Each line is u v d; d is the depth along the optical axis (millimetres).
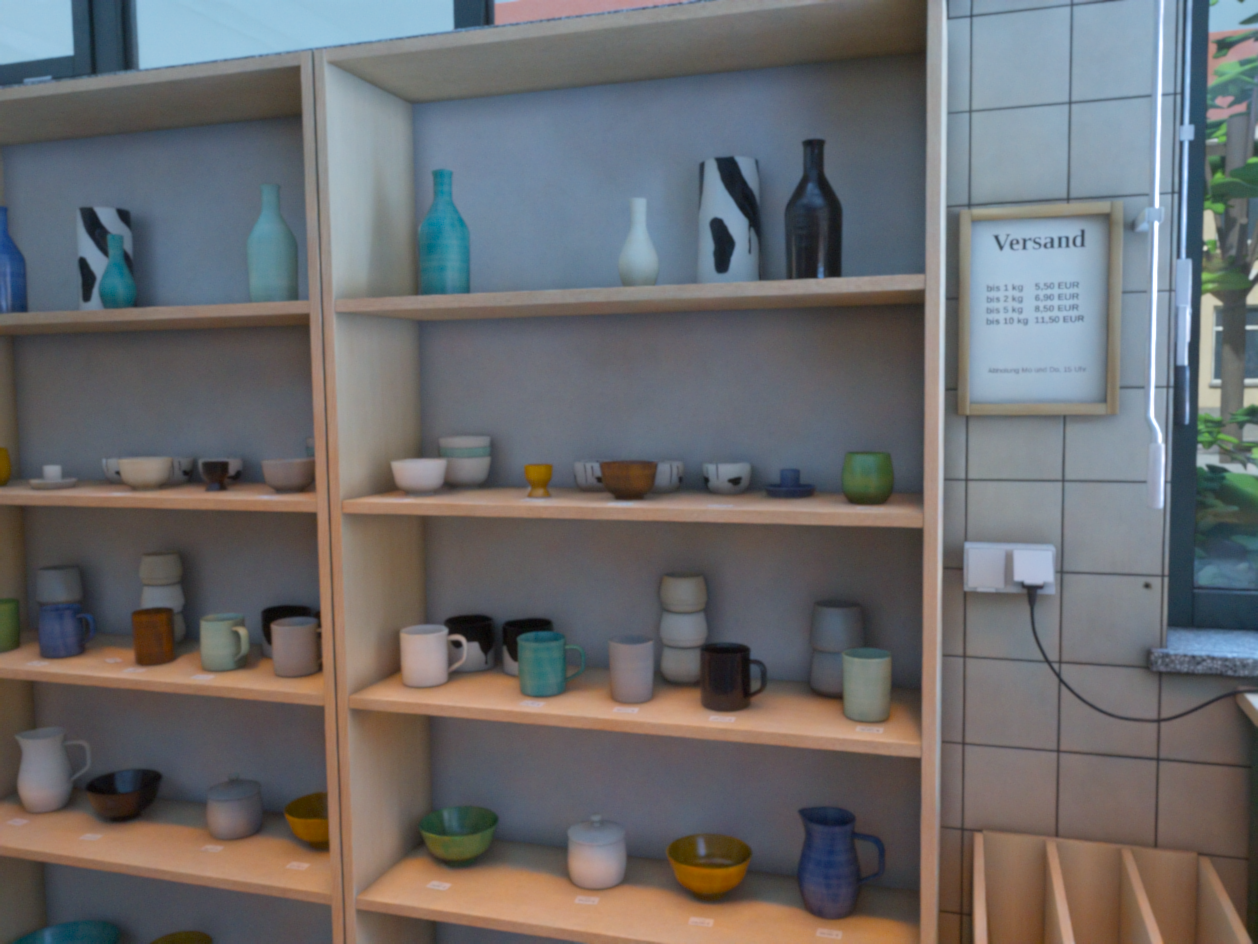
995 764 1843
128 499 1973
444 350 2079
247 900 2323
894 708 1752
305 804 2163
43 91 1957
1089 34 1710
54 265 2343
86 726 2418
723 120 1883
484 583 2093
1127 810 1785
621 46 1723
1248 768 1726
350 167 1856
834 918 1787
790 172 1856
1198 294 1844
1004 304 1776
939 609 1640
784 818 1950
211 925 2358
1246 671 1688
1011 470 1797
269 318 1950
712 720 1701
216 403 2246
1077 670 1791
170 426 2285
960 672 1848
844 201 1833
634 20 1620
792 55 1783
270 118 2147
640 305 1761
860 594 1877
